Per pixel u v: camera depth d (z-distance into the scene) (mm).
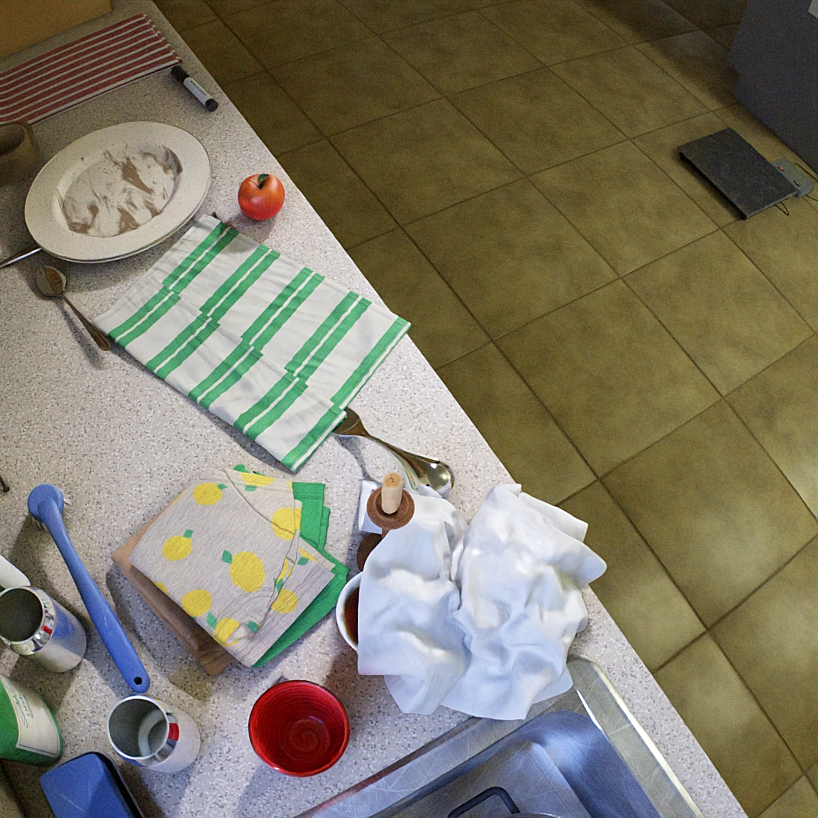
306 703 683
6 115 1093
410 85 2529
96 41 1196
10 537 770
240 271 949
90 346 890
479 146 2386
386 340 908
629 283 2144
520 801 841
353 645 682
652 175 2374
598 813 814
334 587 757
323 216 2210
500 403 1936
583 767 796
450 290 2100
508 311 2073
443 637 686
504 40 2704
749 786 1486
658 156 2424
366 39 2664
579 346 2030
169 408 855
